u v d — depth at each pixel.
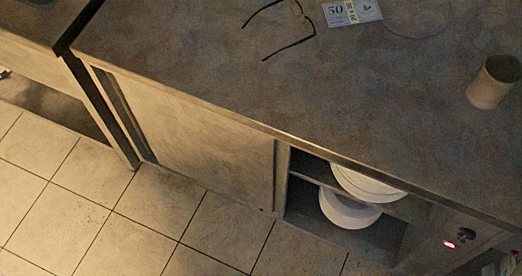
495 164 1.036
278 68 1.155
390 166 1.038
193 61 1.167
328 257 1.806
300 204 1.721
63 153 2.014
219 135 1.299
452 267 1.353
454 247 1.222
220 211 1.892
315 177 1.415
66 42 1.212
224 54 1.175
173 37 1.201
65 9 1.233
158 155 1.699
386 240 1.659
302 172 1.422
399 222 1.687
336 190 1.401
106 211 1.898
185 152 1.543
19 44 1.321
